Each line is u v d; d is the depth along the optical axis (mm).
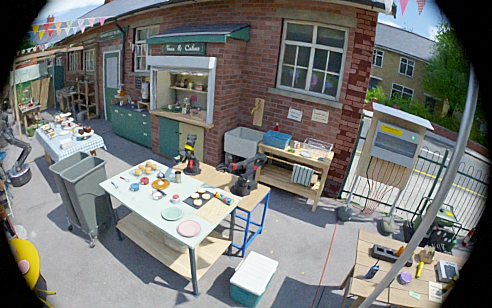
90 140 2780
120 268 1840
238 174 3854
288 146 3133
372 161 2693
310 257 2278
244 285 1593
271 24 2950
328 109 3015
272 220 2837
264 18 2959
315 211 3071
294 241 2506
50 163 3222
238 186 2141
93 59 5653
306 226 2765
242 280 1635
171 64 3093
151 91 3599
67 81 6621
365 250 1446
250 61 3327
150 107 3863
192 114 3669
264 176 3312
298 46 2987
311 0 2536
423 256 1252
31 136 4364
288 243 2472
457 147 417
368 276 1185
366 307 728
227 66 2991
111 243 2106
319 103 3009
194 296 1727
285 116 3371
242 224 2720
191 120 3353
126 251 2059
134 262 1953
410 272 1184
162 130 3866
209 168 2576
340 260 2229
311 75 3067
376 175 2718
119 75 4984
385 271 1236
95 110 6190
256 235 2414
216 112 3207
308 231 2678
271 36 3021
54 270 1515
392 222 2681
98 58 5315
